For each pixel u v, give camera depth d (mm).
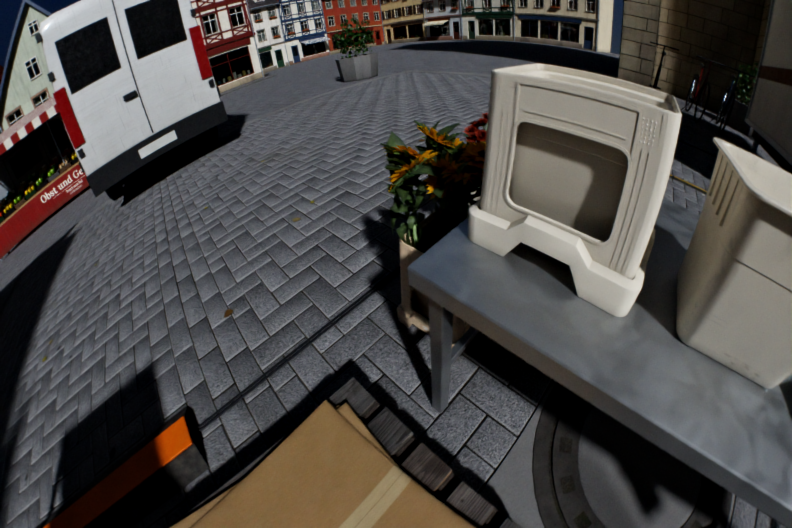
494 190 424
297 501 500
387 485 520
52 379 900
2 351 1055
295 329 1076
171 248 1693
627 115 234
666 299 337
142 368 972
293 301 1188
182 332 1113
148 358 1013
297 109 4511
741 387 203
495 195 427
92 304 1356
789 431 129
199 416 818
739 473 139
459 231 520
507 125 355
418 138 2476
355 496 507
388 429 634
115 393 870
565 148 324
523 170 392
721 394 211
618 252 312
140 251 1753
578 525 484
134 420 786
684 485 442
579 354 312
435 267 459
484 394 808
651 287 360
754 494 120
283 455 579
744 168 218
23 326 1272
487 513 465
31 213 3771
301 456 577
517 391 796
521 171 396
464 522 445
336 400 702
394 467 547
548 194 381
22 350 1063
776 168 176
